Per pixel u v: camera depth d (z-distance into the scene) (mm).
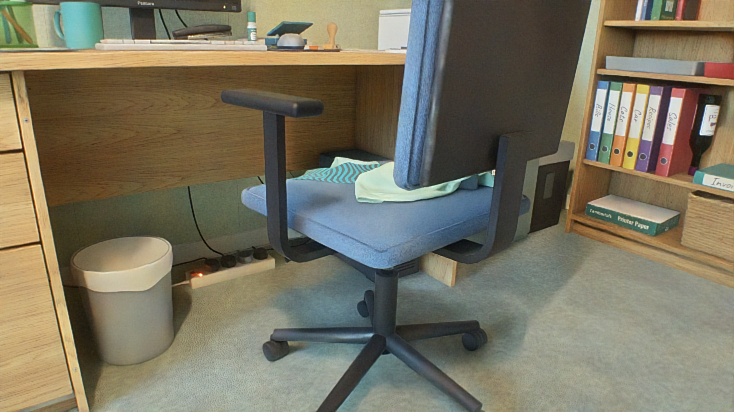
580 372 1189
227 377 1139
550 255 1868
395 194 933
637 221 1888
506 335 1340
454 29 615
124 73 1368
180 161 1533
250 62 963
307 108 708
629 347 1293
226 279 1601
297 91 1705
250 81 1595
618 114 1850
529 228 1950
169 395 1072
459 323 1227
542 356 1250
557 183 2092
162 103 1452
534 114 829
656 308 1495
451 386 998
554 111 876
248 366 1181
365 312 1395
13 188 816
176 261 1698
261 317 1395
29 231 848
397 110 1672
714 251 1666
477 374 1176
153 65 860
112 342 1136
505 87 740
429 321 1400
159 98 1443
